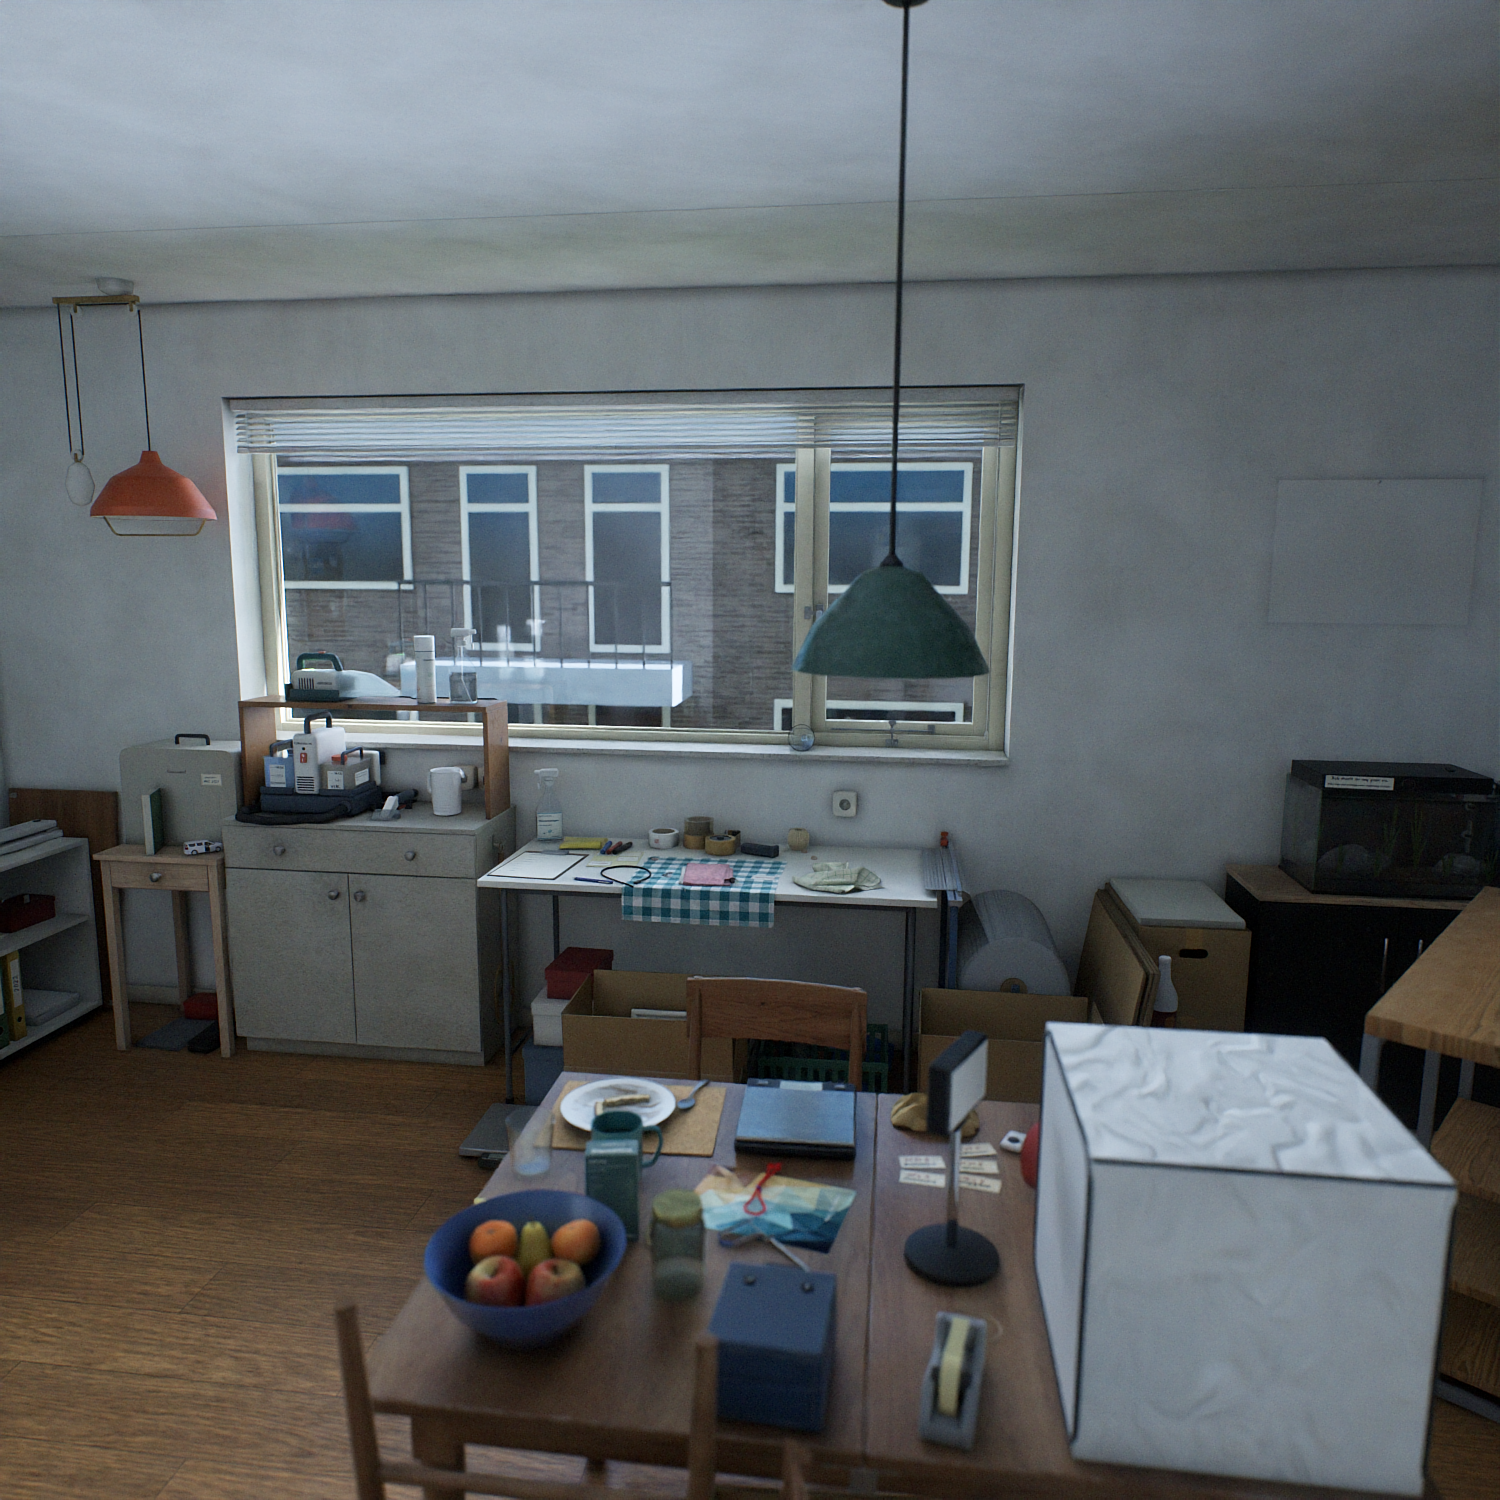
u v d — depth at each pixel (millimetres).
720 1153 1817
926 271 3440
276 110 2260
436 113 2270
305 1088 3650
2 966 3796
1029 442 3596
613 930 4056
